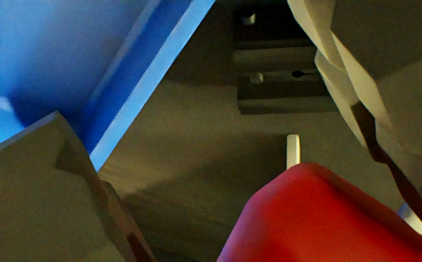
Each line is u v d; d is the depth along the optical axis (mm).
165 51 418
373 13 73
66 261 71
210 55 468
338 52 80
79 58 471
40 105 497
